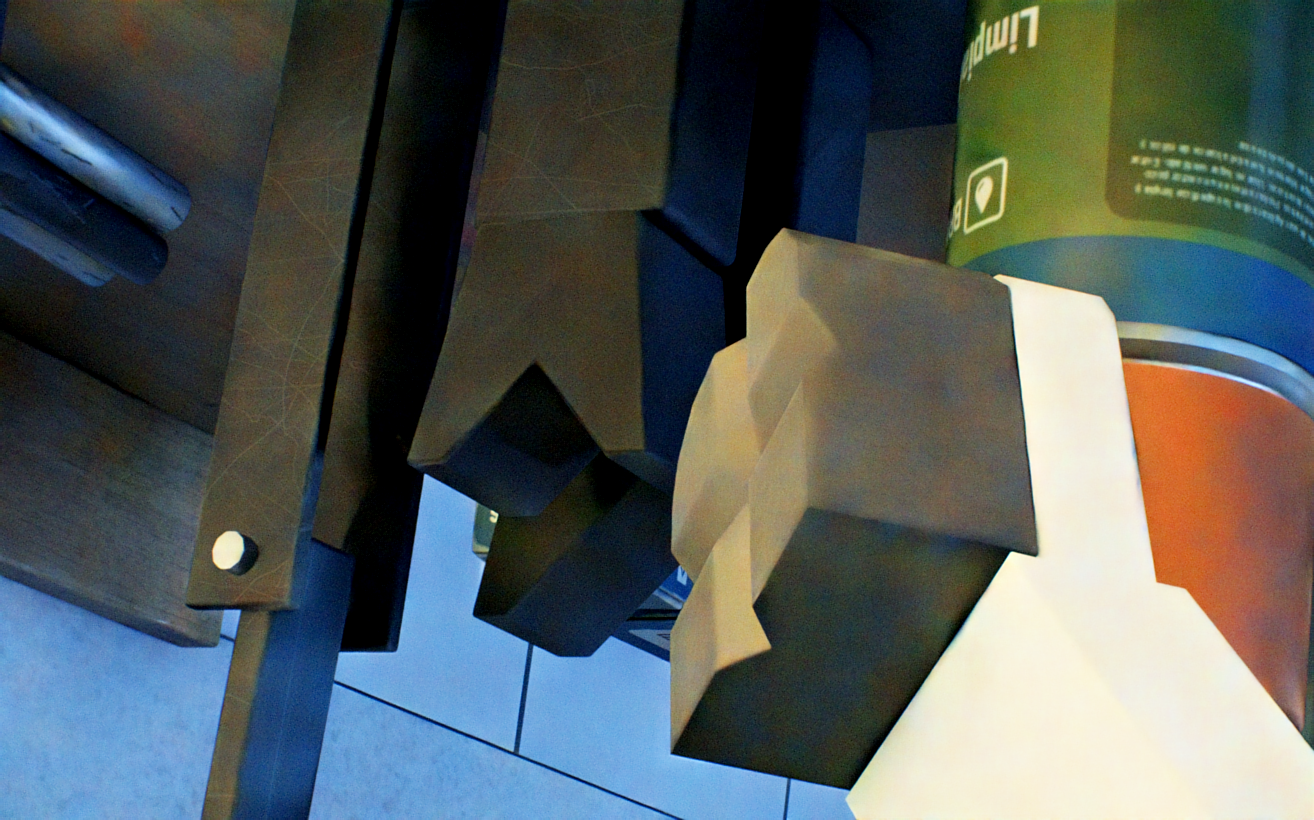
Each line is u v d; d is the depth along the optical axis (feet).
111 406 2.622
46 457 2.532
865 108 1.608
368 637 1.485
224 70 1.831
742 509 0.346
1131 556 0.315
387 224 1.584
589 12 1.444
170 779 2.772
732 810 3.927
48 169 1.923
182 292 2.322
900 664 0.329
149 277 2.048
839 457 0.312
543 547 1.513
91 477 2.590
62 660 2.630
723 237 1.429
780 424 0.325
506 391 1.374
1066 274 1.024
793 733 0.342
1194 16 1.049
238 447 1.452
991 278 0.347
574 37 1.443
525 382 1.375
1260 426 1.009
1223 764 0.294
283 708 1.433
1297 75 1.063
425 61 1.615
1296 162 1.051
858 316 0.330
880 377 0.323
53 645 2.619
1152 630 0.307
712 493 0.358
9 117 1.860
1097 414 0.331
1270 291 1.025
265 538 1.419
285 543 1.411
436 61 1.610
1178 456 0.993
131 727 2.720
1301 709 1.012
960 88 1.131
